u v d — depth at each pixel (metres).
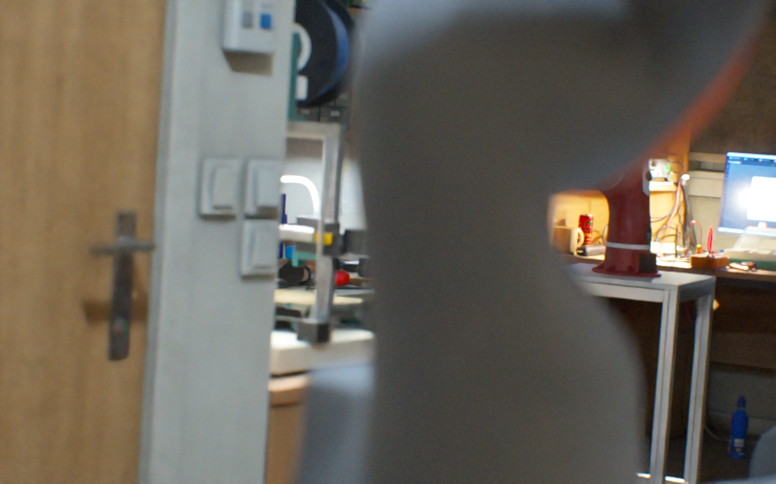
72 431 2.531
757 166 7.190
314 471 1.229
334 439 1.219
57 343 2.490
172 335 2.660
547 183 1.098
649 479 5.387
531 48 1.069
